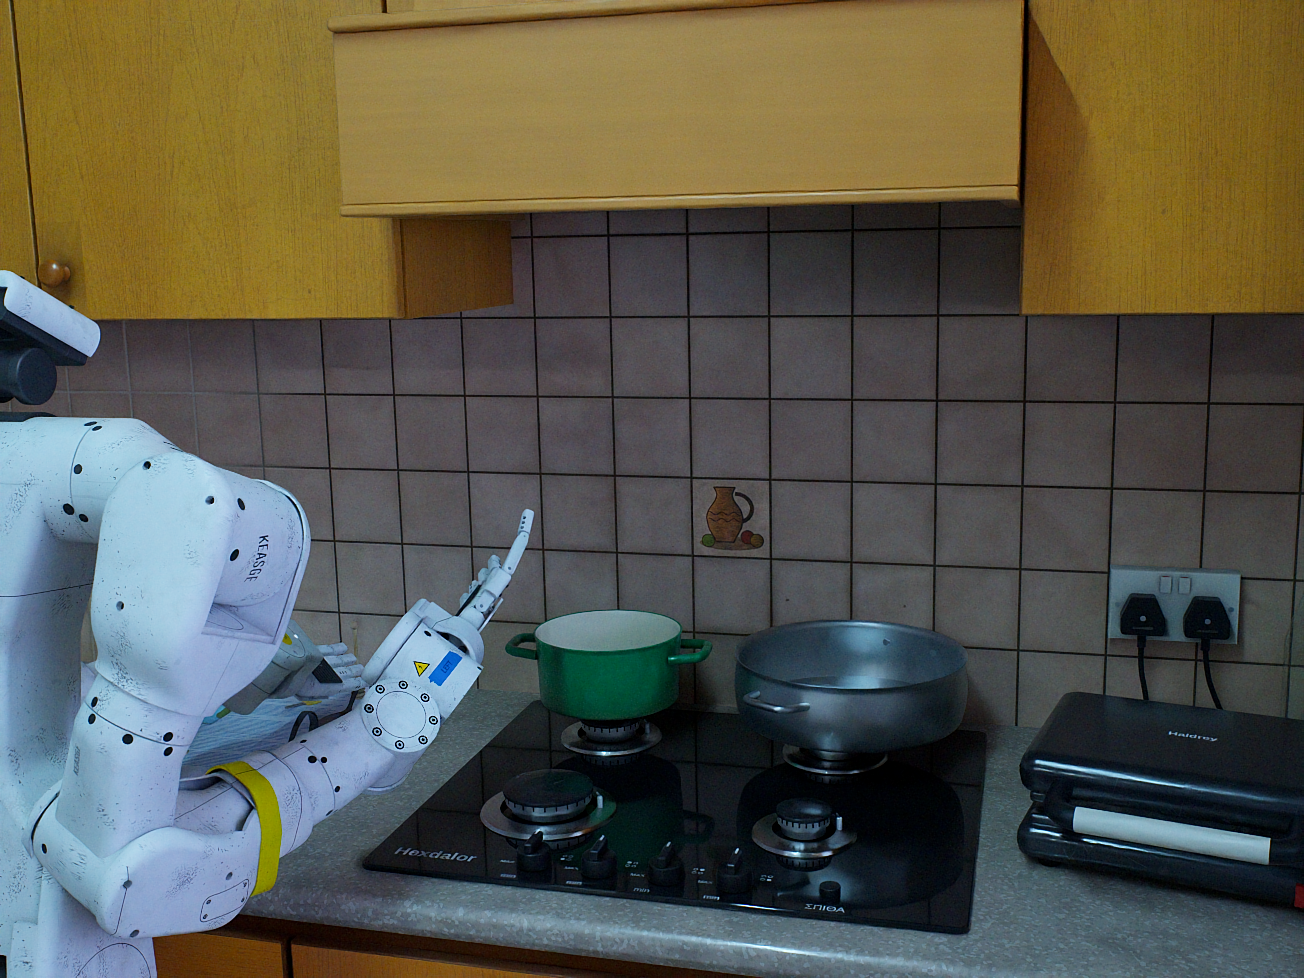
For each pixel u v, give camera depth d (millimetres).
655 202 1270
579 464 1838
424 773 1631
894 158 1215
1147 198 1280
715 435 1782
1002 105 1184
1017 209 1637
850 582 1769
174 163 1536
